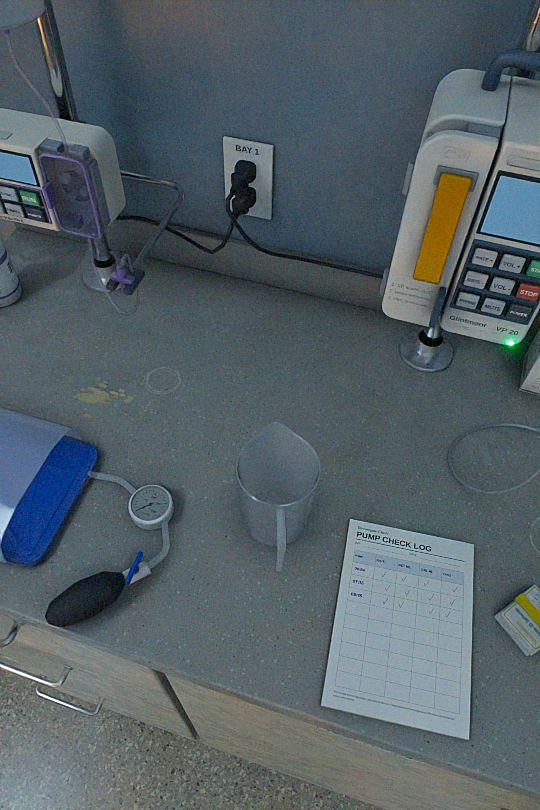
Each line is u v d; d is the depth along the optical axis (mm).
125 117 810
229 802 1288
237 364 860
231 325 906
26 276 960
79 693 1210
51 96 818
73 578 668
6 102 848
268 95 726
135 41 722
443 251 545
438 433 797
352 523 710
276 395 828
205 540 699
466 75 528
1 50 785
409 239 556
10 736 1352
